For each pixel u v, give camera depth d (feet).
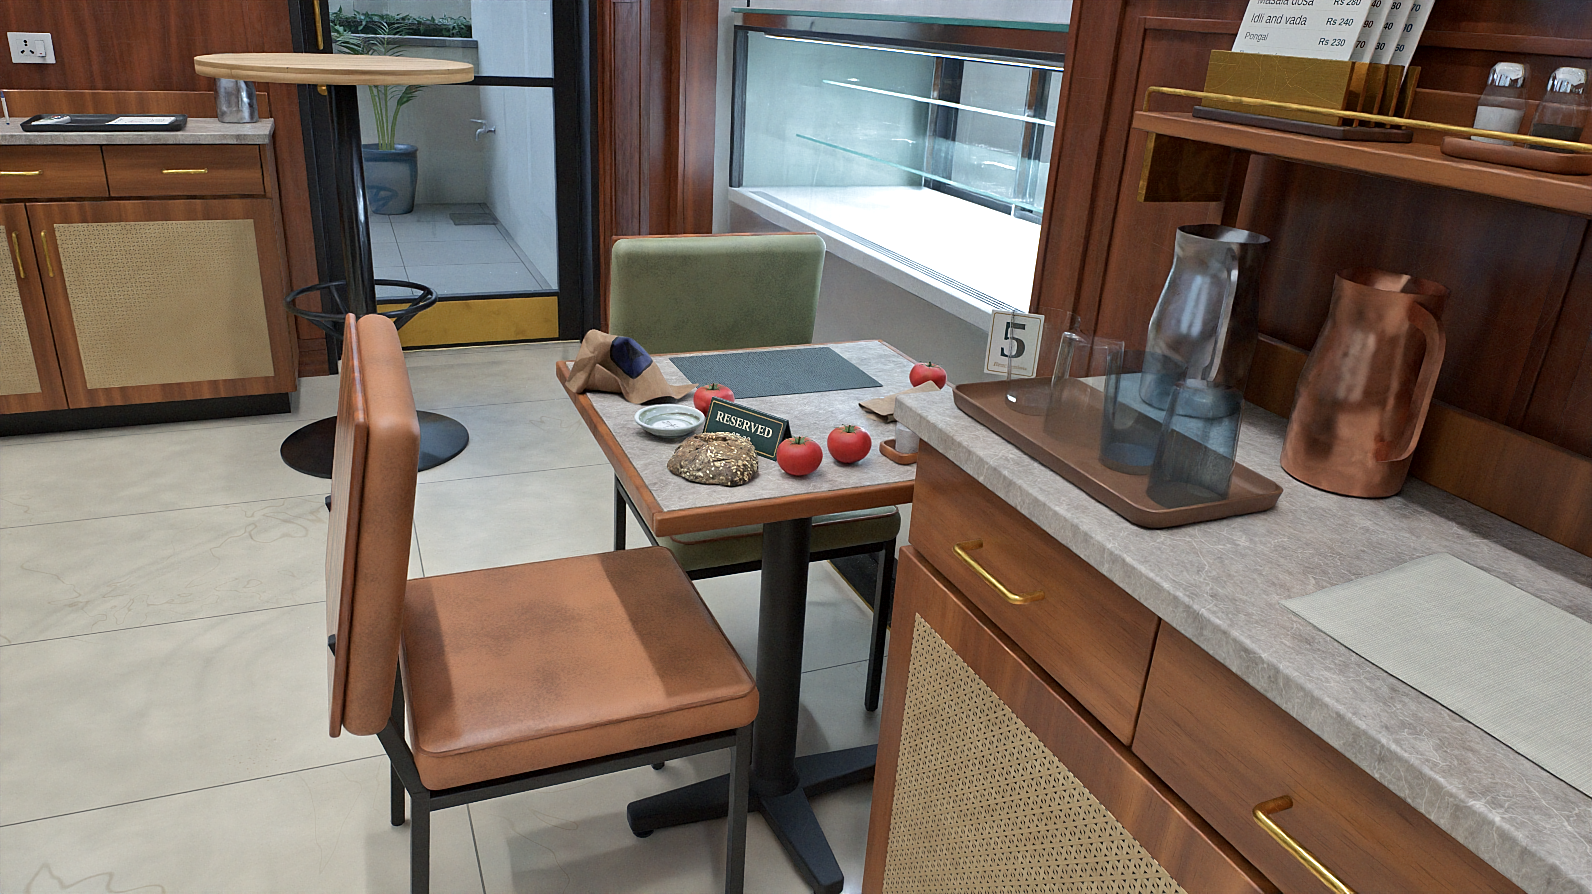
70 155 9.321
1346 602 2.616
